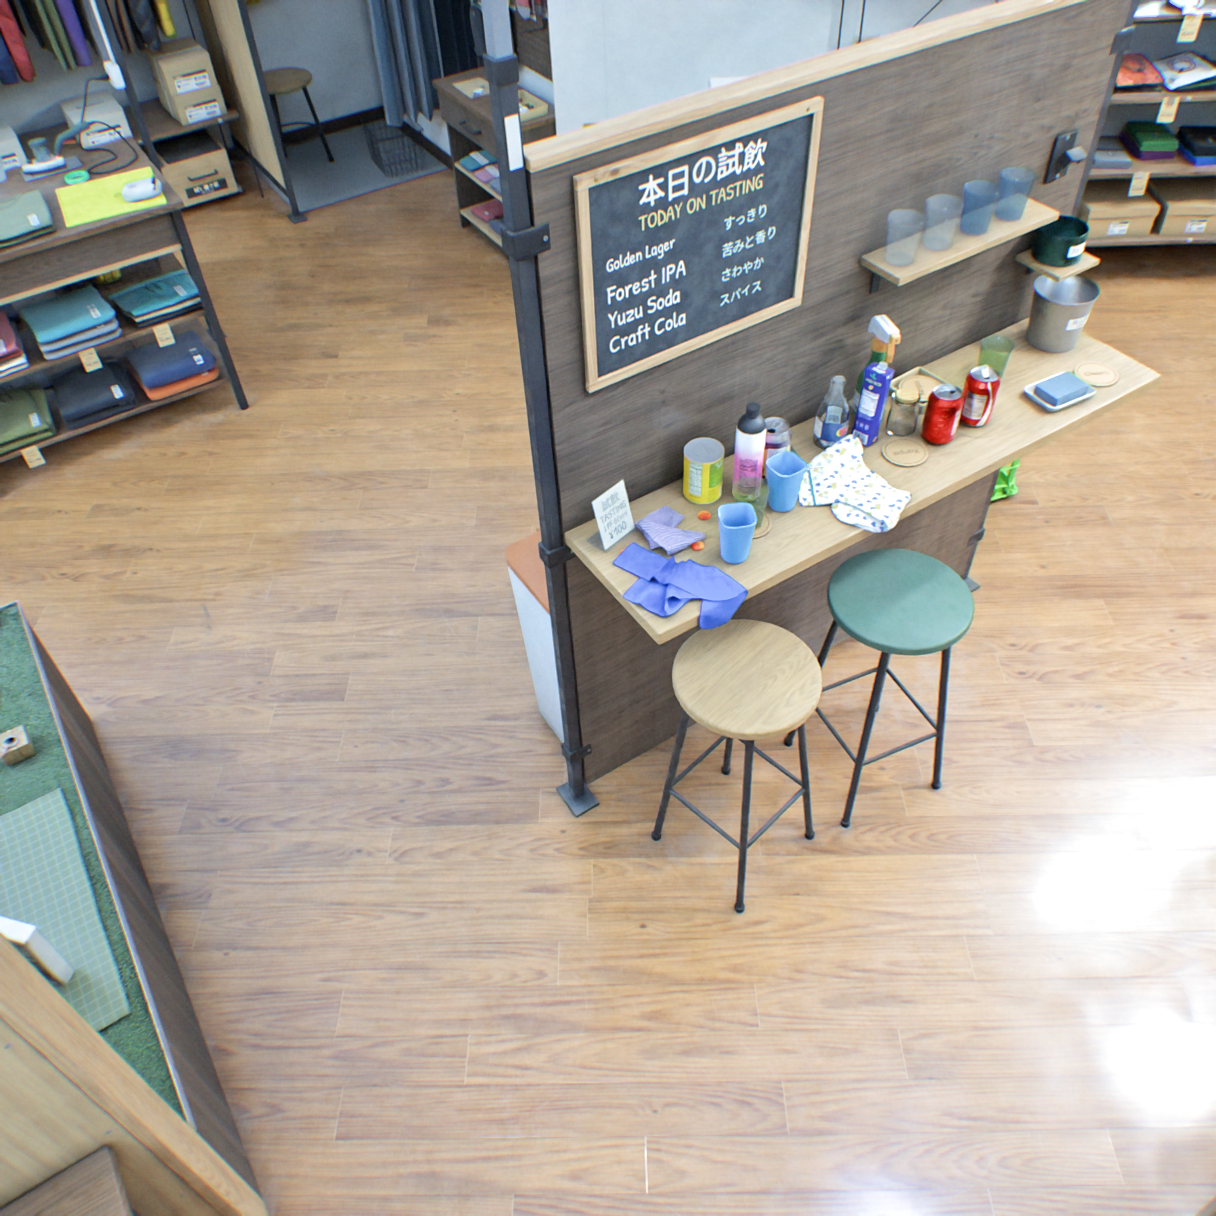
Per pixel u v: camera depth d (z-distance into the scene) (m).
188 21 4.917
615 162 1.523
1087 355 2.258
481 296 4.352
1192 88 3.613
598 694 2.347
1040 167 2.073
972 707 2.751
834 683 2.554
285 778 2.696
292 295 4.423
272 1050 2.216
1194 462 3.396
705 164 1.605
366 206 4.976
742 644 2.123
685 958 2.310
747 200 1.695
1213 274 4.199
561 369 1.702
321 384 3.950
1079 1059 2.125
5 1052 1.184
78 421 3.576
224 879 2.503
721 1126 2.071
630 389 1.817
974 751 2.655
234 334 4.225
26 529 3.438
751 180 1.675
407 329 4.197
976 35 1.763
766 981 2.267
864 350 2.118
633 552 1.889
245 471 3.599
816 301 1.948
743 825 2.193
